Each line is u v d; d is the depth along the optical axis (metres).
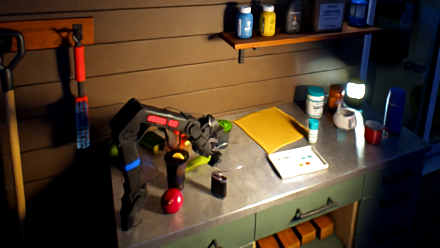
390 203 1.581
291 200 1.337
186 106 1.701
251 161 1.460
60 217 1.539
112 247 1.548
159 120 1.094
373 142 1.626
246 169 1.409
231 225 1.229
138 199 1.084
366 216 1.578
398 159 1.555
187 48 1.636
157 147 1.502
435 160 2.912
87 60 1.446
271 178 1.366
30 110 1.390
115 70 1.507
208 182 1.325
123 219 1.097
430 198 2.485
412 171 1.665
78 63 1.351
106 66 1.486
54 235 1.545
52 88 1.409
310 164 1.455
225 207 1.210
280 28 1.814
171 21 1.572
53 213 1.522
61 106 1.440
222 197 1.239
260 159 1.476
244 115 1.823
